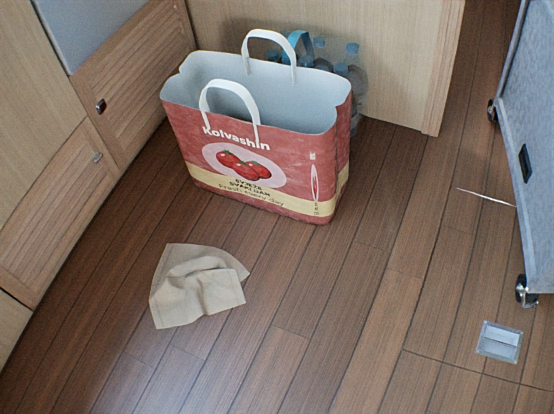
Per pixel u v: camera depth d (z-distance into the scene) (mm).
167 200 1235
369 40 1110
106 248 1163
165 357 980
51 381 952
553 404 813
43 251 986
